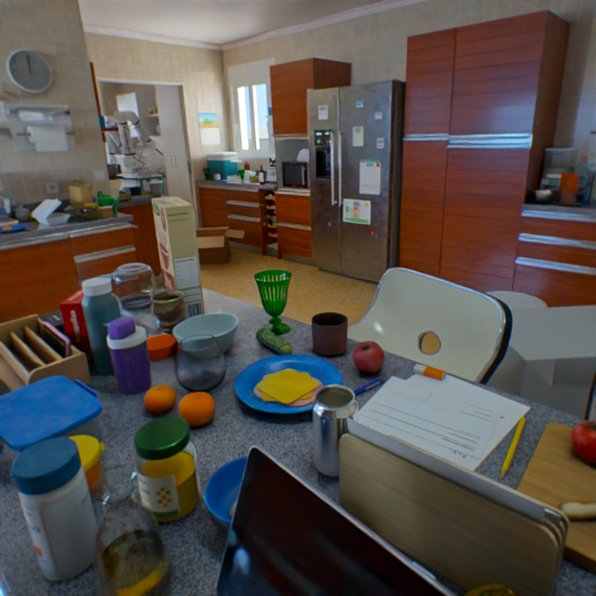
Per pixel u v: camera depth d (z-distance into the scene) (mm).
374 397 818
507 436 704
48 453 481
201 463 668
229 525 508
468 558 458
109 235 3108
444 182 3488
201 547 530
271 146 5521
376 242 3909
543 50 2830
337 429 596
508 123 3062
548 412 760
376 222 3855
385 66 4213
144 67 4986
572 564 495
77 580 496
